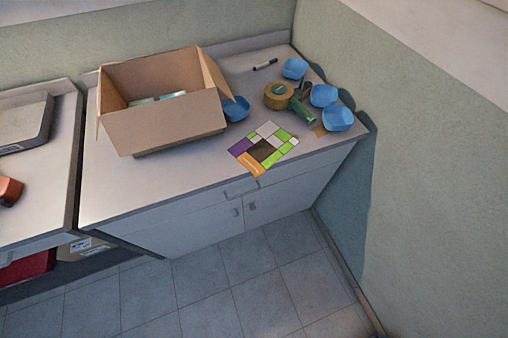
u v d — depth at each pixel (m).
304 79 0.883
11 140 0.739
